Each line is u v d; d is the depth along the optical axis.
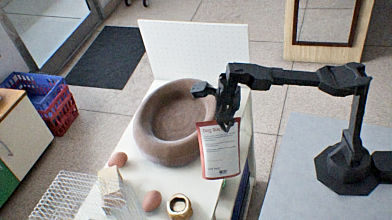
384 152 1.305
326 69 1.050
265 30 3.242
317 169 1.344
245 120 1.786
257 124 2.497
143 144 1.387
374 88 2.581
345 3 2.461
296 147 1.434
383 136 1.418
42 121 2.454
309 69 2.809
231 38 1.503
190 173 1.384
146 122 1.480
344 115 2.450
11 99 2.236
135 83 2.987
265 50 3.048
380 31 2.997
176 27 1.546
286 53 2.871
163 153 1.349
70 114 2.826
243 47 1.517
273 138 2.395
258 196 2.119
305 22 2.630
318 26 2.625
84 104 2.891
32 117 2.369
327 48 2.742
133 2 3.923
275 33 3.190
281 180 1.341
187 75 1.724
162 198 1.327
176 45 1.614
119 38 3.474
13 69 2.753
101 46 3.418
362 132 1.443
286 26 2.707
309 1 2.516
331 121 1.501
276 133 2.420
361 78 1.008
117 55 3.285
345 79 1.022
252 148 1.922
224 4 3.643
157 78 1.799
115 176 1.317
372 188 1.268
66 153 2.559
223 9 3.582
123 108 2.798
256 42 3.141
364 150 1.287
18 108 2.257
